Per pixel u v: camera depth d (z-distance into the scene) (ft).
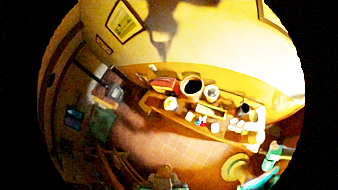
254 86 1.019
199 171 2.798
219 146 3.080
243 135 1.116
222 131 1.410
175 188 0.260
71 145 2.576
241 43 0.615
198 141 3.697
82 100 4.931
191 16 0.670
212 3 0.331
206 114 1.649
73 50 1.646
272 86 0.594
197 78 1.749
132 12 0.725
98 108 5.687
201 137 3.734
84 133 5.181
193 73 1.979
